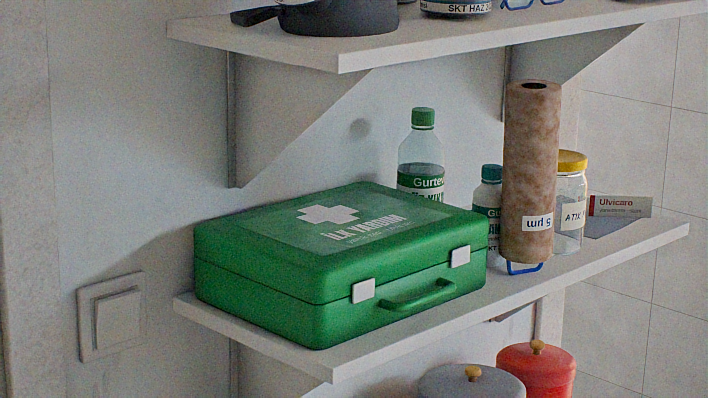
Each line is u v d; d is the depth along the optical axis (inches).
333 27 43.97
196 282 49.92
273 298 46.47
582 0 56.22
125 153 47.31
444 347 65.76
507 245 52.96
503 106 64.52
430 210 52.07
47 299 45.54
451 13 48.49
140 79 47.04
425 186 56.18
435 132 61.05
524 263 52.82
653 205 113.63
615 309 119.08
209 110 49.94
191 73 48.82
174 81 48.28
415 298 47.41
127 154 47.39
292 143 53.87
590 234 59.85
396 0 46.57
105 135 46.43
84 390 48.43
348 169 56.94
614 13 52.63
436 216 51.26
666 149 111.44
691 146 109.52
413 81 58.93
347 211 51.66
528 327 71.51
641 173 113.88
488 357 69.12
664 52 109.59
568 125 68.87
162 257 49.86
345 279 45.47
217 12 49.09
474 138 63.53
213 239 48.48
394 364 62.86
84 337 47.40
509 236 52.74
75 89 44.97
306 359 45.14
